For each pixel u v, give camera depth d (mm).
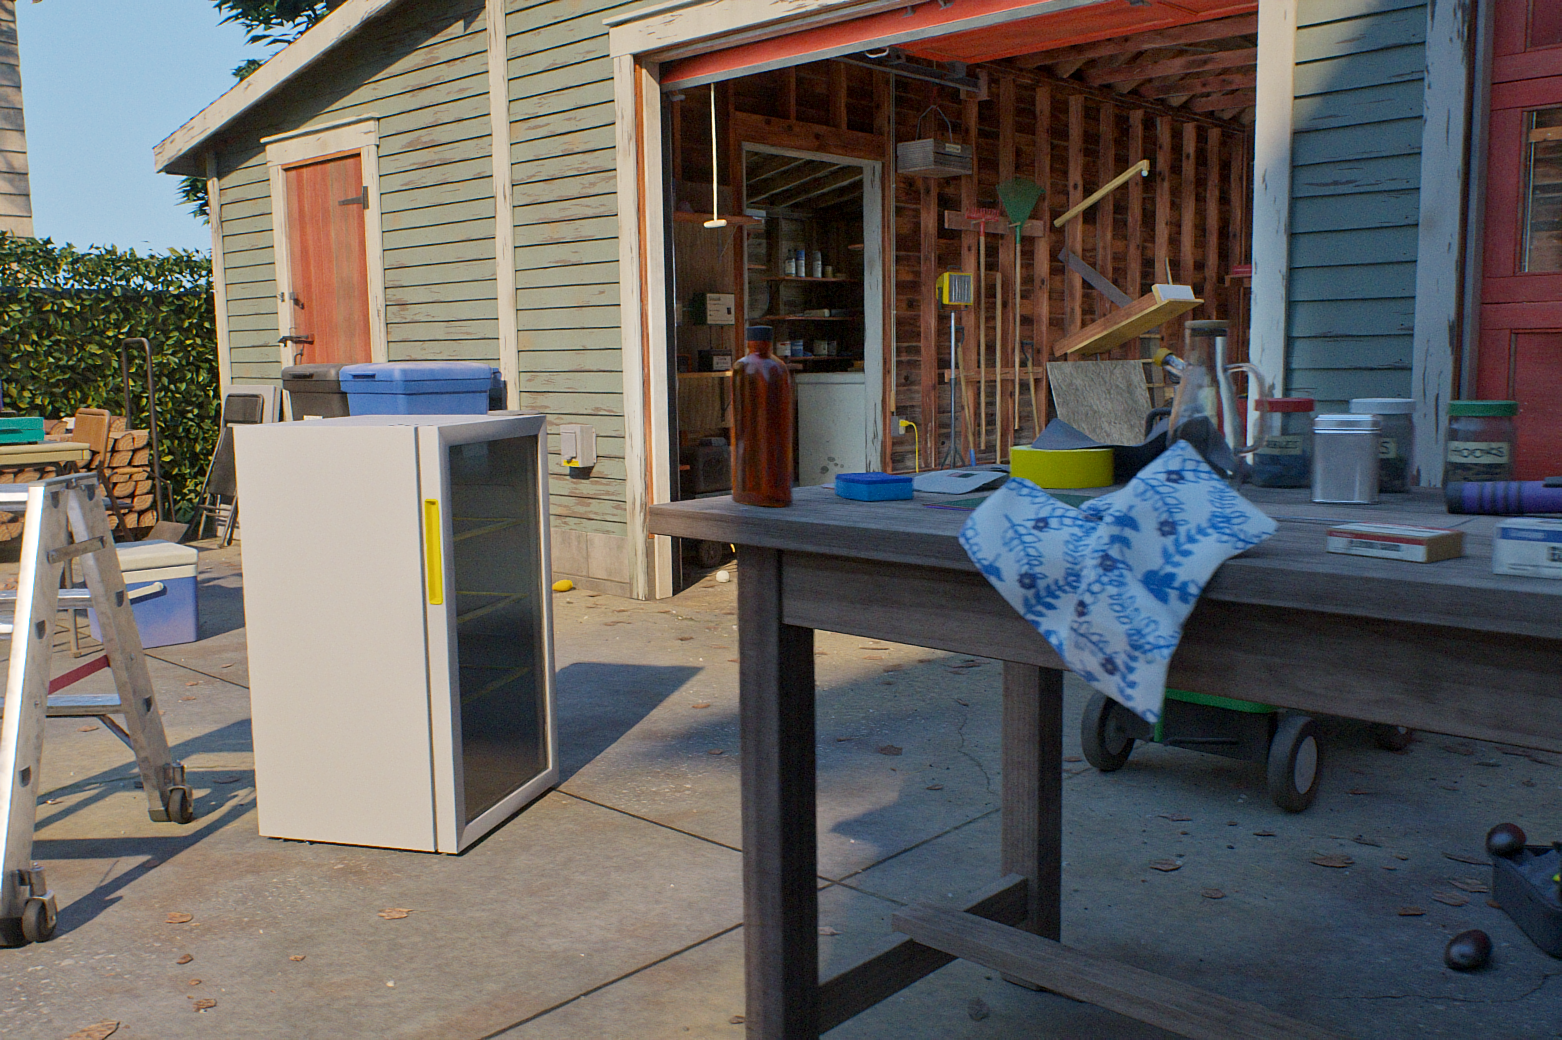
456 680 2673
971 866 2622
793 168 10220
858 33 4721
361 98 6594
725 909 2436
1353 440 1552
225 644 4787
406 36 6294
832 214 11431
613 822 2900
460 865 2667
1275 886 2503
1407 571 1095
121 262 7548
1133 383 9371
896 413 7989
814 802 1677
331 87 6769
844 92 7305
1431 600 1053
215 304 7805
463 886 2561
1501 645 1077
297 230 7133
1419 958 2201
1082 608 1199
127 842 2823
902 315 7959
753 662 1637
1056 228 9098
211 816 2976
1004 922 2053
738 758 3346
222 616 5315
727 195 6702
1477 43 3294
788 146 7019
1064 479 1784
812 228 11265
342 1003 2102
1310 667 1183
